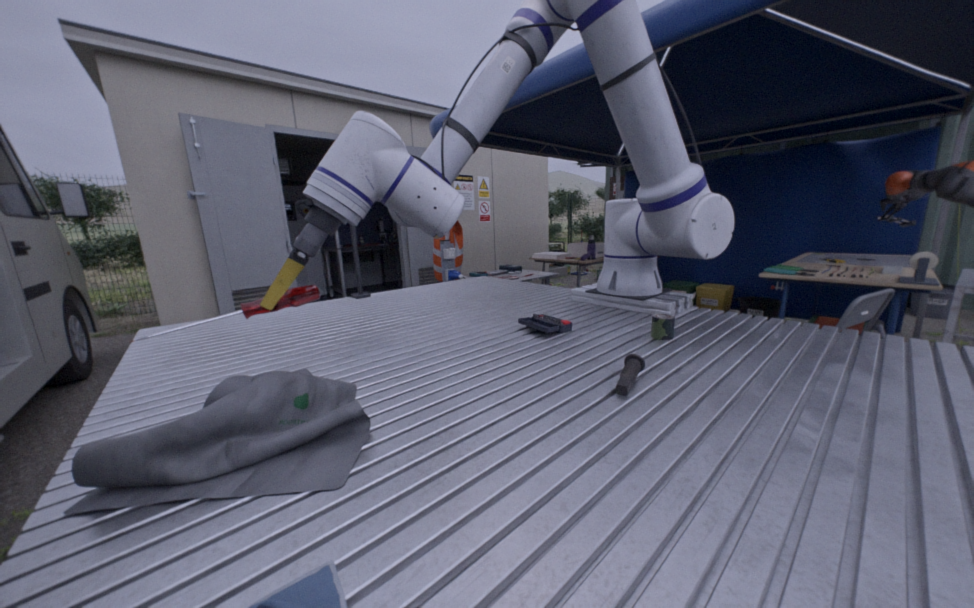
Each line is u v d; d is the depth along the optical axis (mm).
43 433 2108
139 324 4478
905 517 309
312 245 515
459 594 256
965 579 255
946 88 2698
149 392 602
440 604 250
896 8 1887
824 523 305
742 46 2898
